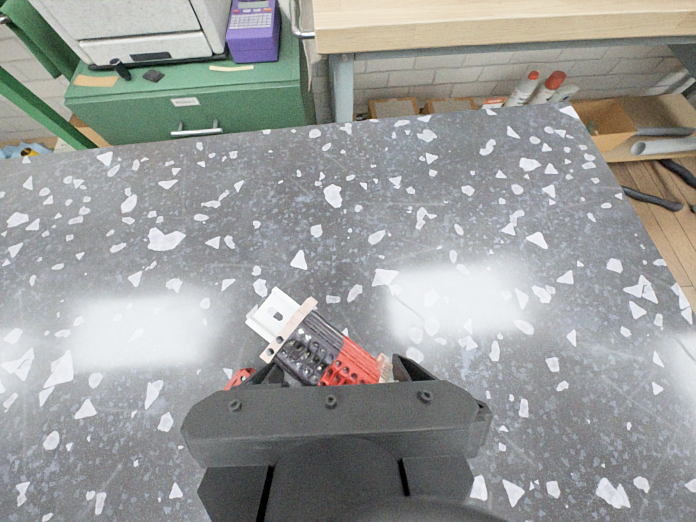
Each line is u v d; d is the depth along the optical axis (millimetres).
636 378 264
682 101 1239
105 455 247
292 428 85
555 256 313
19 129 1213
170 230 334
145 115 631
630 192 1276
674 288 297
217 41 580
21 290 308
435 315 290
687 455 240
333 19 377
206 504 91
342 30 376
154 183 360
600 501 229
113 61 575
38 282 311
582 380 264
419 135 384
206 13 531
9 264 320
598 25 392
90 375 273
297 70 605
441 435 98
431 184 353
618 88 1261
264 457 101
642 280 301
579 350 275
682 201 1288
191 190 355
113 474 242
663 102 1237
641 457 240
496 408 257
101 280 311
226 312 295
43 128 1221
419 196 346
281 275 310
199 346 282
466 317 289
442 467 99
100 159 377
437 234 326
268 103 629
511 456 243
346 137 384
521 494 232
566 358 272
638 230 324
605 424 250
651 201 1265
